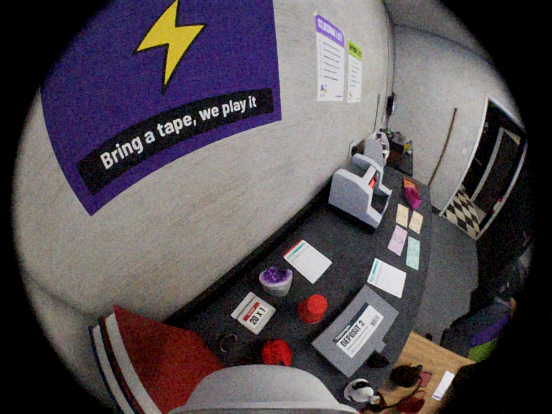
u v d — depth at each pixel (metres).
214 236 0.339
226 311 0.392
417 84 0.978
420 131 1.321
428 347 0.232
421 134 1.330
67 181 0.074
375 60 0.575
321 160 0.563
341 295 0.401
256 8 0.125
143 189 0.181
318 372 0.238
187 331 0.288
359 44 0.383
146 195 0.189
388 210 0.637
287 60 0.244
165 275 0.269
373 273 0.432
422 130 1.289
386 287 0.384
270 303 0.409
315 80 0.334
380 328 0.271
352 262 0.479
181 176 0.224
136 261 0.205
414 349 0.262
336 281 0.439
